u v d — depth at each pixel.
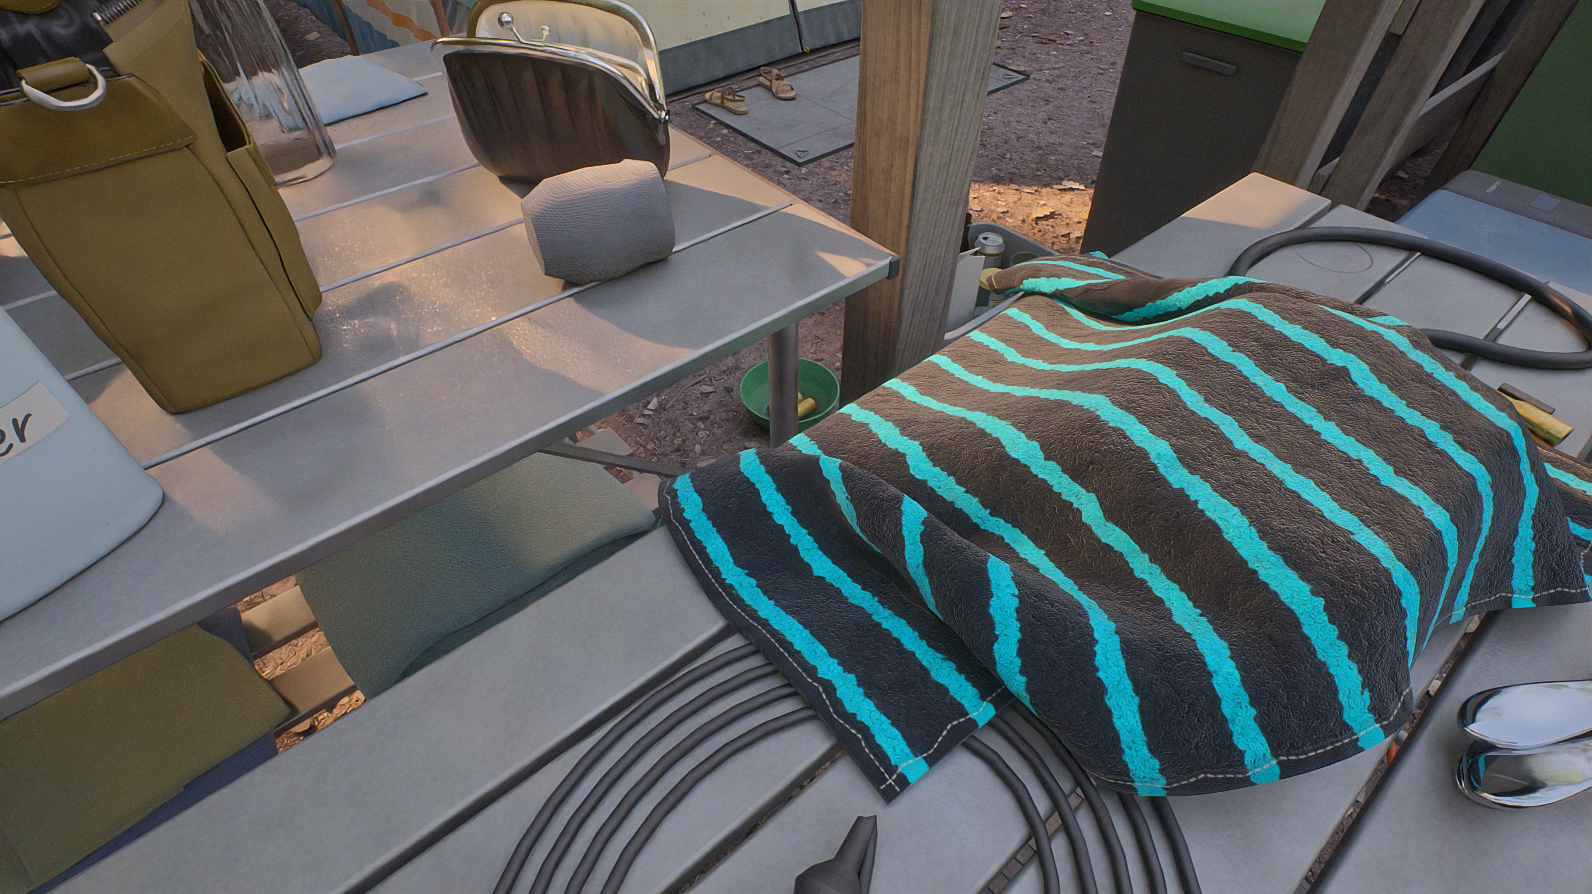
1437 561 0.269
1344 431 0.305
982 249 1.663
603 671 0.316
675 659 0.321
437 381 0.413
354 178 0.575
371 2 2.245
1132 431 0.304
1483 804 0.279
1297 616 0.258
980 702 0.296
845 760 0.291
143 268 0.342
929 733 0.290
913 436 0.359
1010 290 0.518
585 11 0.511
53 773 0.669
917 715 0.294
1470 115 1.673
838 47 2.838
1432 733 0.299
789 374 0.553
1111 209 1.625
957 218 0.628
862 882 0.251
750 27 2.580
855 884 0.244
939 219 0.612
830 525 0.347
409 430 0.386
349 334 0.441
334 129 0.635
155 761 0.676
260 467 0.368
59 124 0.295
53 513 0.308
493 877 0.262
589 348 0.433
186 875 0.262
